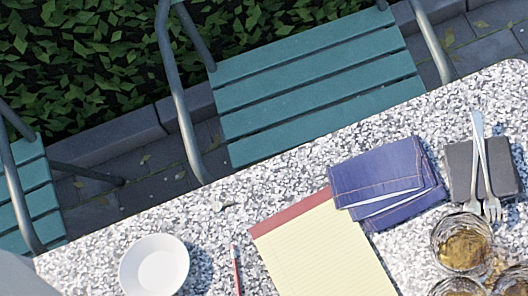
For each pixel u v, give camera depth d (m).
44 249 1.289
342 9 2.091
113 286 1.091
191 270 1.087
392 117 1.151
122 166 2.049
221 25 1.958
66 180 2.052
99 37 1.814
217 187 1.137
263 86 1.568
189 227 1.115
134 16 1.797
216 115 2.085
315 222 1.086
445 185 1.094
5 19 1.673
